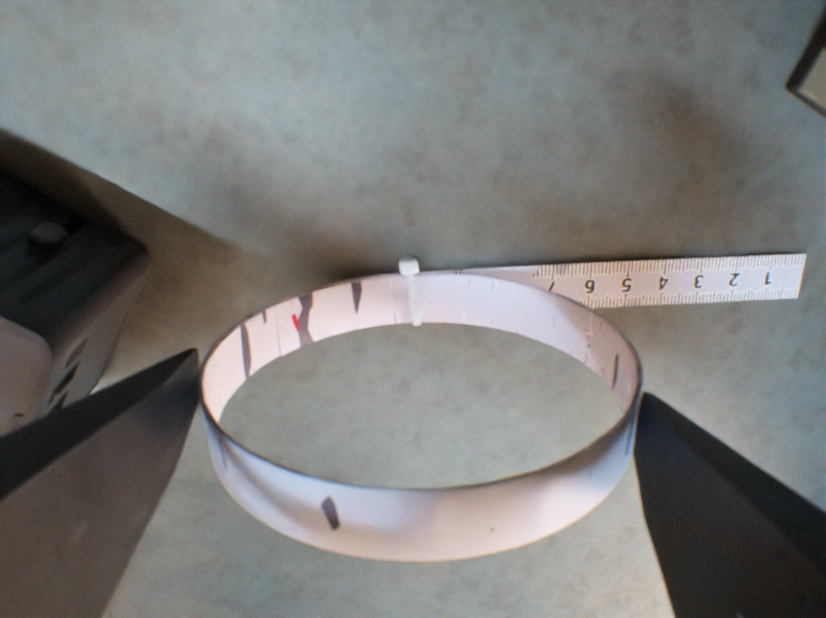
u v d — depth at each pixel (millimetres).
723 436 183
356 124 147
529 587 202
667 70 144
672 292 165
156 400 96
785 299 168
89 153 146
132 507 94
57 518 76
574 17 139
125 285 138
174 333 164
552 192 154
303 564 195
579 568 200
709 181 155
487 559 197
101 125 144
